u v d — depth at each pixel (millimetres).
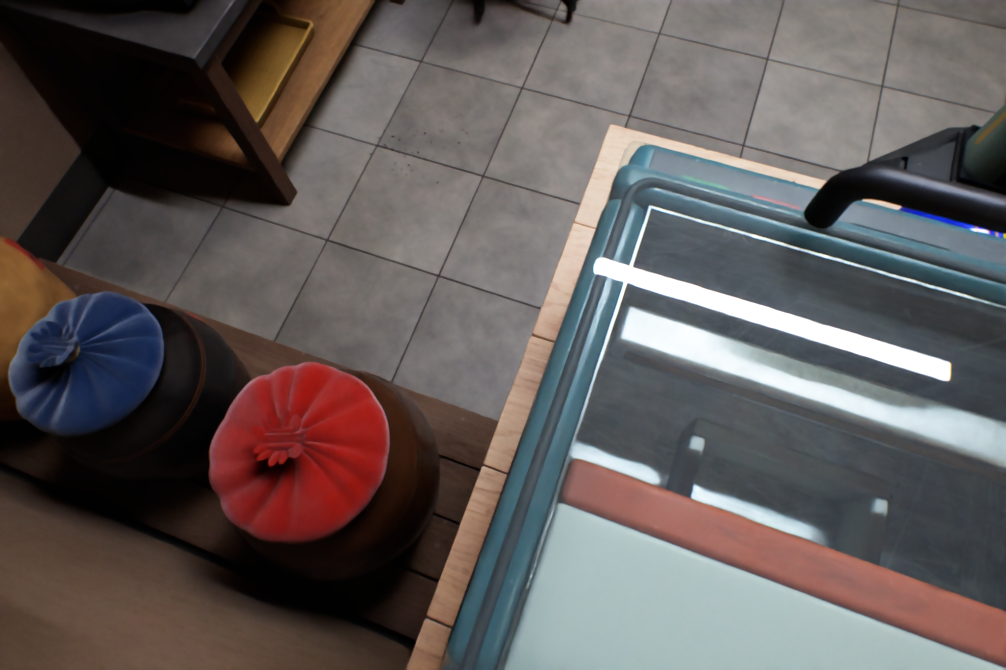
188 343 1047
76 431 916
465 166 1641
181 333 1051
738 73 1713
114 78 1581
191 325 1081
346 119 1715
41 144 1452
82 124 1536
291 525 810
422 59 1784
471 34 1808
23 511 974
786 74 1705
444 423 1319
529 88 1726
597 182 608
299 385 870
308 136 1699
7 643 480
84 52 1482
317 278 1539
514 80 1739
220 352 1108
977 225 249
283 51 1621
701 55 1742
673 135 1648
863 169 255
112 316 971
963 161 1261
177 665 577
